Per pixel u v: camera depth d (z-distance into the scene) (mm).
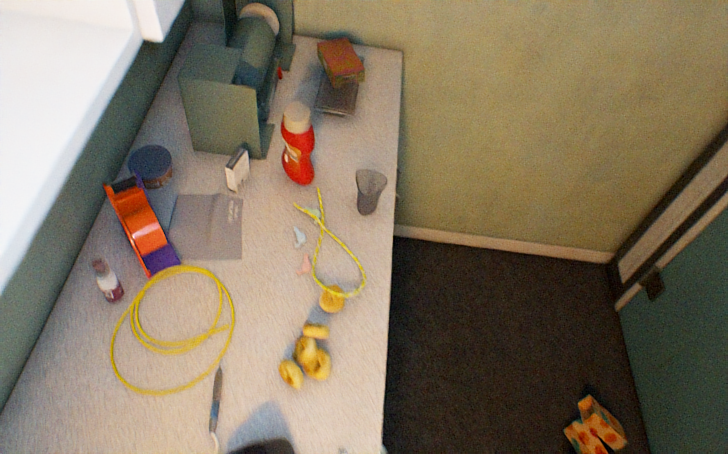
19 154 343
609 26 1343
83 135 375
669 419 1645
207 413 809
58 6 421
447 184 1869
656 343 1760
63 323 864
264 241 1010
